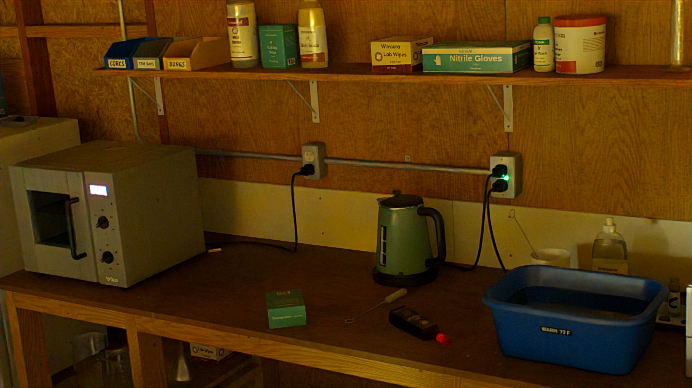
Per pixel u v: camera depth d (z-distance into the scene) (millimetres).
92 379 3109
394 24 2713
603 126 2477
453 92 2671
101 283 2774
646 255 2491
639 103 2415
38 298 2856
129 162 2761
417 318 2305
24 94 3578
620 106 2441
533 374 2071
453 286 2605
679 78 2159
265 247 3045
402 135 2789
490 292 2167
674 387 1975
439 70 2487
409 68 2536
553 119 2541
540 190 2610
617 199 2506
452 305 2476
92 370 3175
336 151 2922
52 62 3588
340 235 2978
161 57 2938
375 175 2872
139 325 2660
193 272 2862
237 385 3078
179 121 3219
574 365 2071
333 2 2798
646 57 2378
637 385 1993
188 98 3173
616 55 2415
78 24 3413
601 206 2533
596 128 2488
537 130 2572
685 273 2451
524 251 2667
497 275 2664
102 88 3489
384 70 2581
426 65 2501
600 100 2464
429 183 2783
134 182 2716
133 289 2756
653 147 2425
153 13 3160
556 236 2607
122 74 3009
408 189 2824
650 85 2181
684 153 2389
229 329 2446
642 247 2491
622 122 2449
